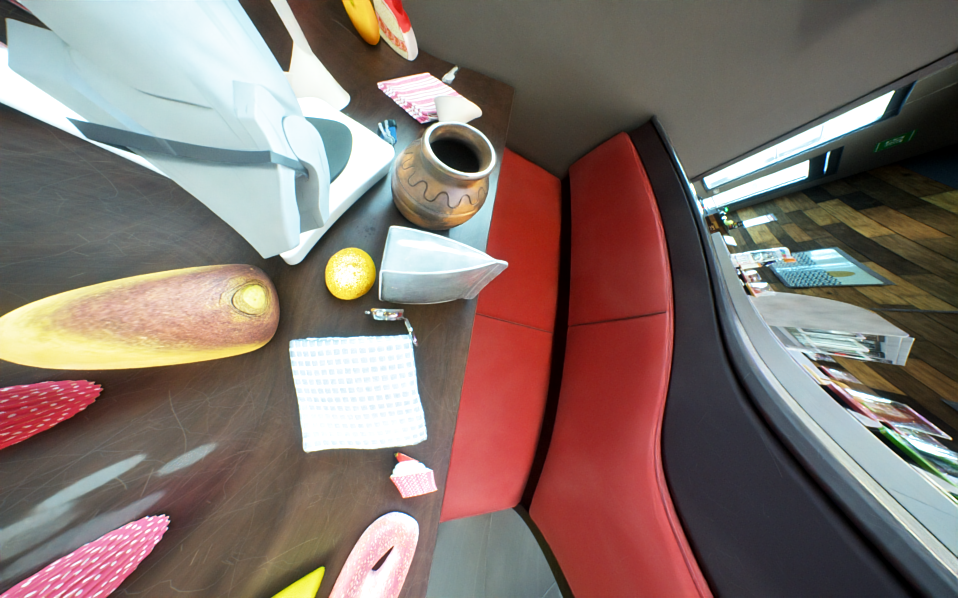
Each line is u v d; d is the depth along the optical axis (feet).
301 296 0.917
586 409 1.888
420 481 0.782
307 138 0.462
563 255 3.169
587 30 1.433
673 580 1.008
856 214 13.400
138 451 0.607
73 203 0.668
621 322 1.895
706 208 12.940
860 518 0.819
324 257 1.010
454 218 1.052
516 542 3.209
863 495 0.817
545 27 1.444
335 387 0.745
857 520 0.822
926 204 12.735
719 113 1.796
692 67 1.566
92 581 0.544
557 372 2.635
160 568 0.607
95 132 0.370
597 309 2.185
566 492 1.528
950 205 12.504
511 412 2.285
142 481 0.605
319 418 0.671
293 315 0.876
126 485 0.599
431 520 0.884
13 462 0.576
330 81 1.004
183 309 0.466
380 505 0.802
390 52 1.473
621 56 1.522
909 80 1.799
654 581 1.043
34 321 0.436
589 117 2.338
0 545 0.567
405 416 0.843
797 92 1.750
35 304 0.451
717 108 1.767
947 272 11.941
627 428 1.399
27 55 0.362
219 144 0.380
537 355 2.583
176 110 0.363
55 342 0.437
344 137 0.932
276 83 0.410
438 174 0.886
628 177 2.141
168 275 0.492
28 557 0.572
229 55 0.368
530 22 1.434
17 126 0.688
